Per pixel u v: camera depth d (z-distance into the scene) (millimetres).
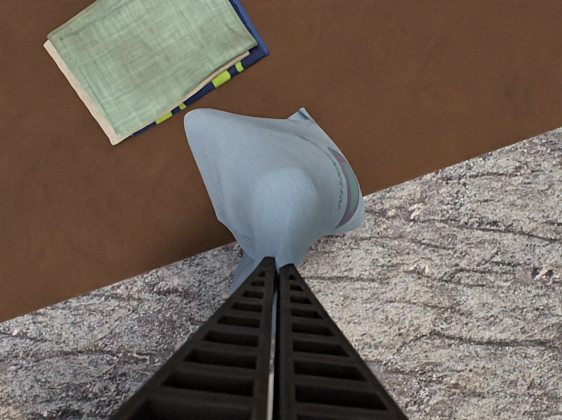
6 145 400
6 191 401
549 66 411
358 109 407
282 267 145
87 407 409
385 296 414
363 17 405
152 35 388
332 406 75
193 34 389
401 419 73
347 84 407
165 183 405
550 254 417
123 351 409
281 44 404
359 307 414
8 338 406
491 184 414
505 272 417
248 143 219
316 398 81
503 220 415
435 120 410
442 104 409
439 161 411
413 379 417
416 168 411
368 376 85
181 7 388
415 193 412
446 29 408
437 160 411
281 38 404
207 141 260
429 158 411
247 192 188
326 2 404
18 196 401
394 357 416
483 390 419
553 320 419
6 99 398
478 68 409
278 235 156
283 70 405
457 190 413
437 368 417
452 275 415
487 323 418
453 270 415
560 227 417
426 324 416
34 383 407
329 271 412
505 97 411
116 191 404
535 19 410
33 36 397
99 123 400
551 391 421
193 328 410
